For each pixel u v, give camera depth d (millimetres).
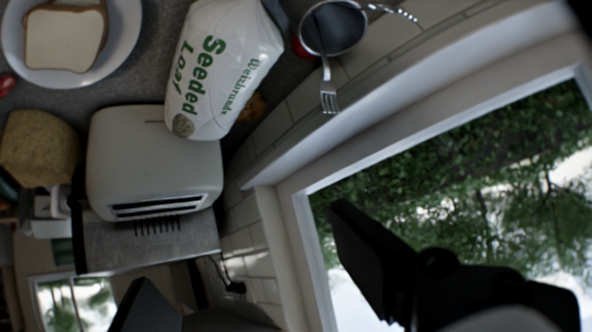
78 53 122
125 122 268
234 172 619
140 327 60
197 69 171
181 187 311
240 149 576
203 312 878
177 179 307
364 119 305
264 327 565
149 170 282
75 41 103
